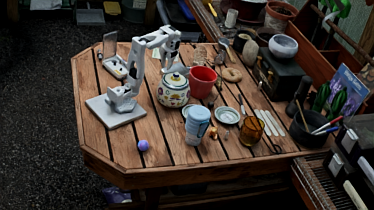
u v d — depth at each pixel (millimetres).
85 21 3565
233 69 1775
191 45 1939
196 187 1474
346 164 1288
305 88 1533
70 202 1983
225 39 1983
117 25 3628
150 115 1465
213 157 1340
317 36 2027
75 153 2278
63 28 3410
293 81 1635
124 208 1372
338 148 1353
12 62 2883
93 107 1418
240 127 1496
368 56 1602
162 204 1416
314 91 1692
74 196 2020
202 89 1563
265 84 1706
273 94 1648
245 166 1386
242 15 2271
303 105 1590
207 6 2351
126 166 1238
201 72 1636
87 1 3952
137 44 1369
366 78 1689
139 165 1252
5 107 2470
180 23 2921
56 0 3392
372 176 1141
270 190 1569
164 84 1485
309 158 1478
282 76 1601
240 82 1748
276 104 1657
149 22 3660
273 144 1437
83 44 3261
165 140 1370
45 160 2180
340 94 1488
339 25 2045
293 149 1437
